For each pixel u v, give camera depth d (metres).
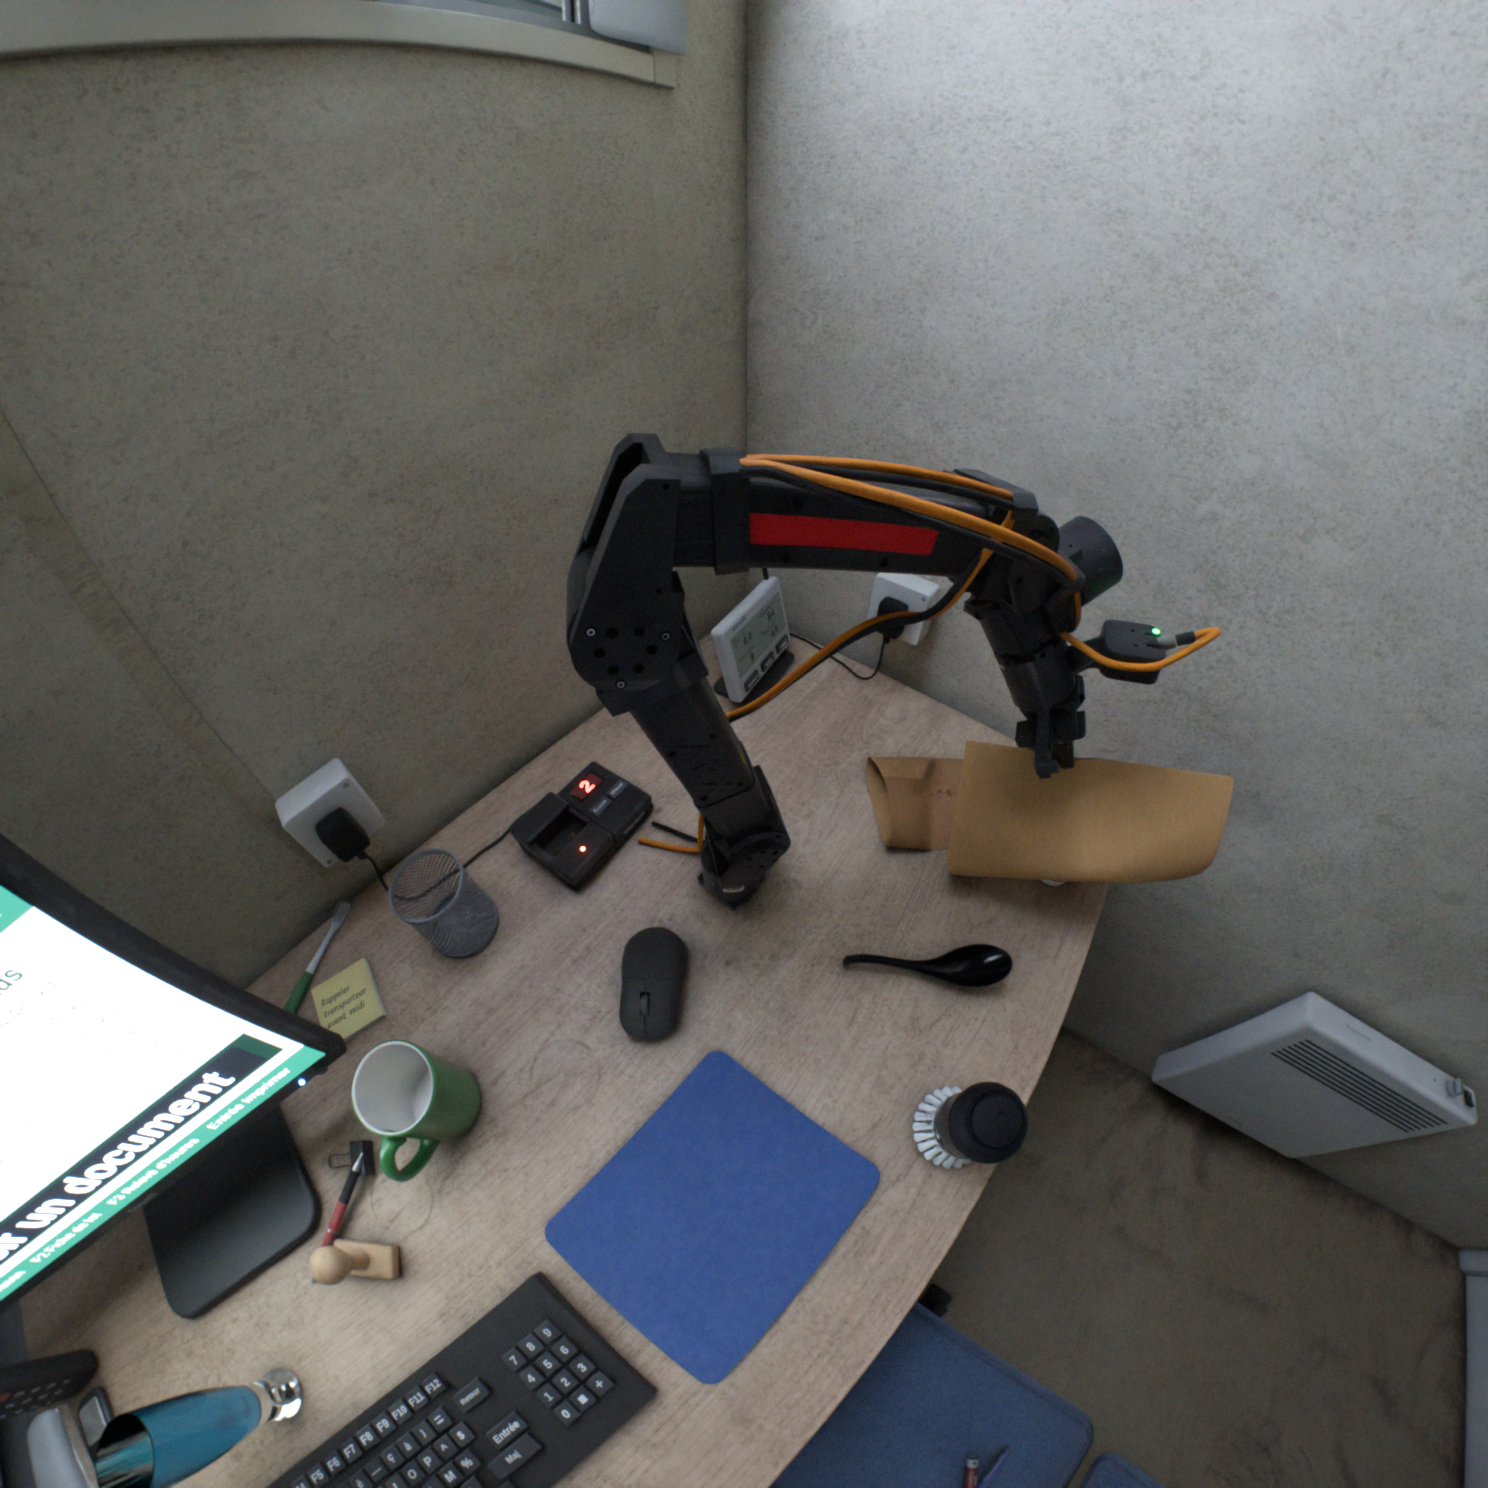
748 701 0.736
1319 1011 0.463
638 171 0.367
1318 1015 0.459
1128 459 0.414
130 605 0.241
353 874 0.515
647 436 0.251
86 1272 0.160
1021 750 0.460
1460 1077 0.322
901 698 0.751
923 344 0.481
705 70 0.327
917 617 0.303
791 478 0.209
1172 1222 0.640
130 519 0.219
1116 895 0.721
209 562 0.282
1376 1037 0.407
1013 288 0.385
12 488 0.142
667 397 0.569
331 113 0.172
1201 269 0.264
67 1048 0.132
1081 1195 0.731
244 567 0.307
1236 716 0.462
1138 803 0.400
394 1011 0.427
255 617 0.331
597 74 0.272
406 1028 0.417
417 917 0.504
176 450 0.227
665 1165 0.347
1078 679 0.406
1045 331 0.393
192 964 0.202
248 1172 0.278
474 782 0.619
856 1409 0.309
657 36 0.263
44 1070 0.121
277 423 0.278
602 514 0.281
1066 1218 0.703
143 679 0.265
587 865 0.529
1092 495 0.461
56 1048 0.127
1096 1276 0.602
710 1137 0.365
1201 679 0.475
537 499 0.508
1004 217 0.342
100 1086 0.150
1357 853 0.398
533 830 0.541
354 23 0.135
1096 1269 0.613
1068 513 0.491
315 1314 0.213
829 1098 0.389
